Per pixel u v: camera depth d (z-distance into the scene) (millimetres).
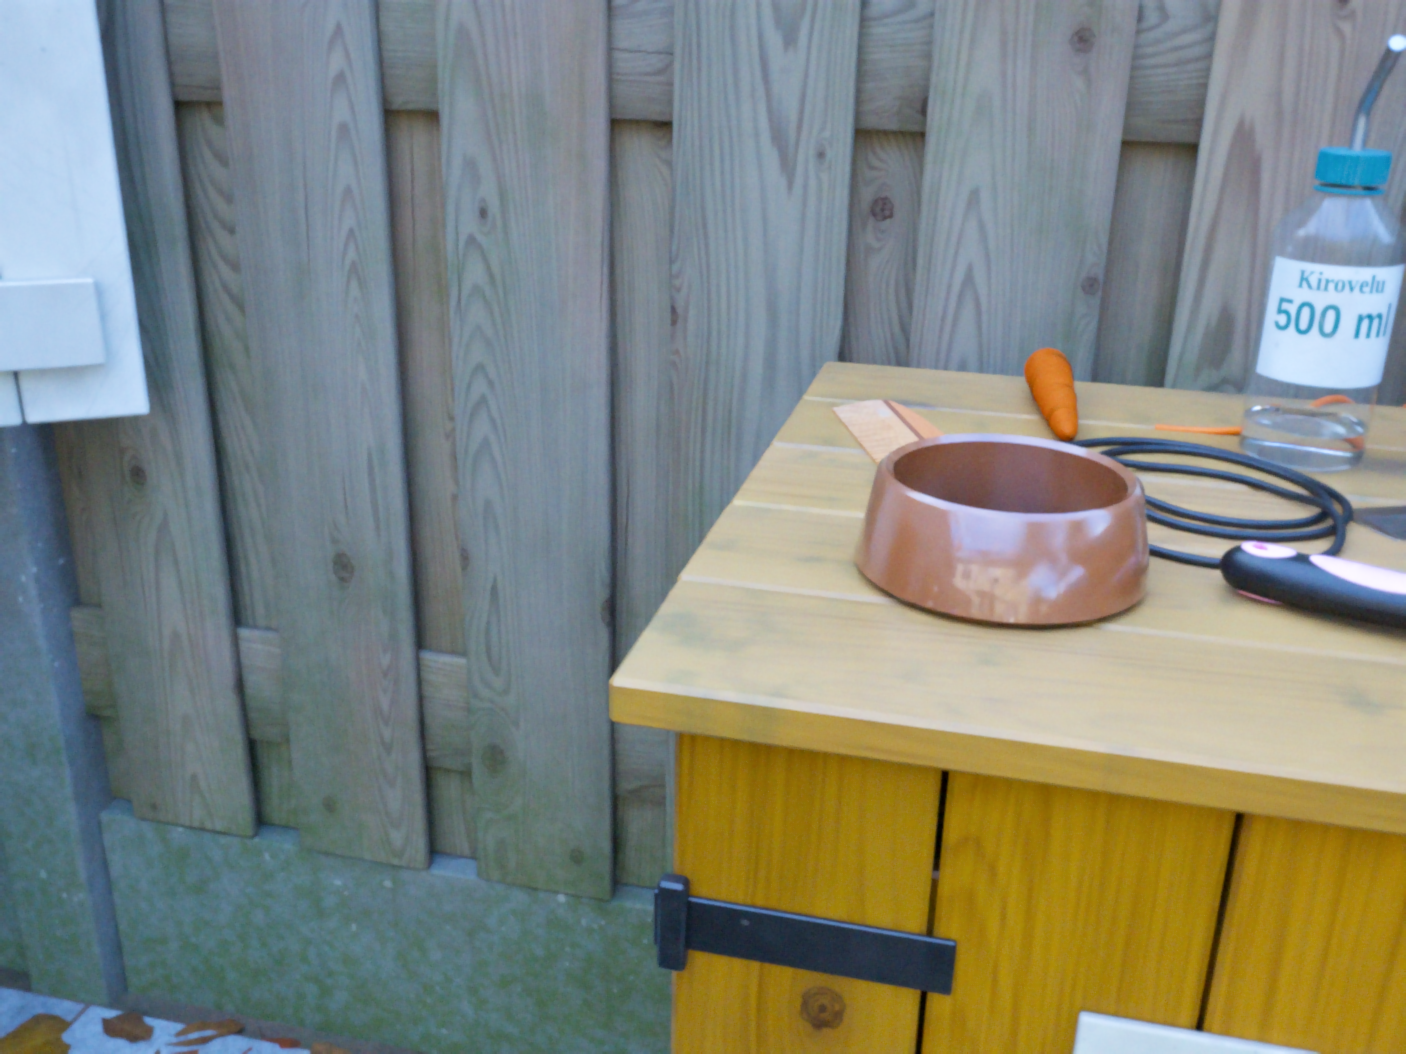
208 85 1126
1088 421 848
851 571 617
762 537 653
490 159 1073
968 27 956
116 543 1293
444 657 1273
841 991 565
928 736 490
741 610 574
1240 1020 524
